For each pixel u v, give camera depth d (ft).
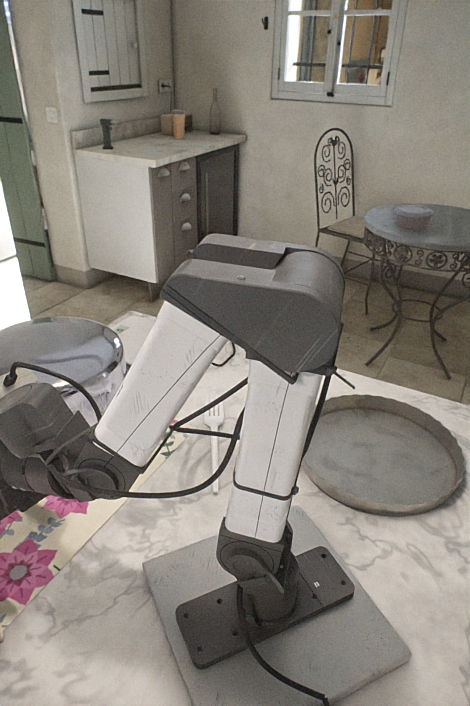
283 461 1.417
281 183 12.276
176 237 10.836
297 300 1.084
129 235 10.462
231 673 1.683
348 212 11.814
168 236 10.563
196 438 2.751
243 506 1.528
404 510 2.276
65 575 2.031
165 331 1.275
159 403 1.413
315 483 2.460
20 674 1.710
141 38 10.967
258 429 1.379
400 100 10.277
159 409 1.424
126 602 1.937
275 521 1.522
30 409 1.571
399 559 2.120
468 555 2.142
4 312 7.200
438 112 10.056
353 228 10.504
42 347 2.562
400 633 1.852
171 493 1.524
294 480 1.503
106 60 10.339
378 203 11.398
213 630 1.772
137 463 1.513
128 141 11.072
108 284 11.836
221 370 3.331
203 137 11.725
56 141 10.078
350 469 2.561
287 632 1.803
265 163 12.241
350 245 12.150
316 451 2.671
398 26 9.770
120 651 1.780
